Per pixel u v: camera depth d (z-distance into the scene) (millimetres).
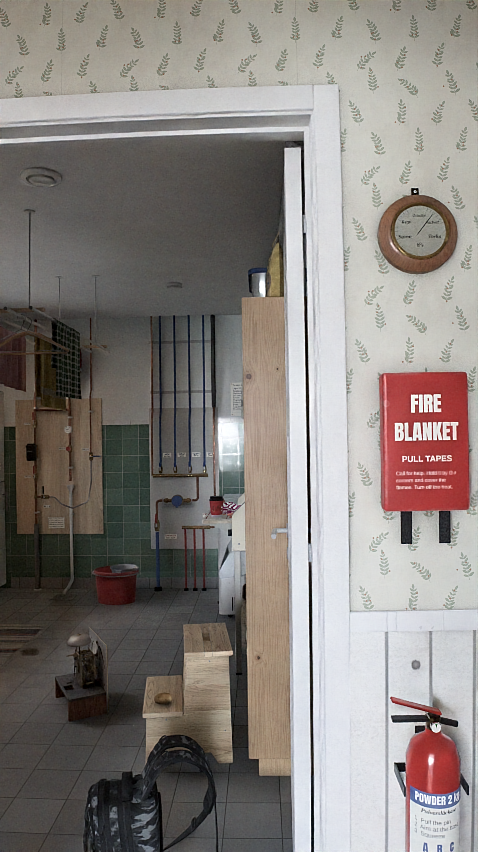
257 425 2325
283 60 1283
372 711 1259
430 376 1224
